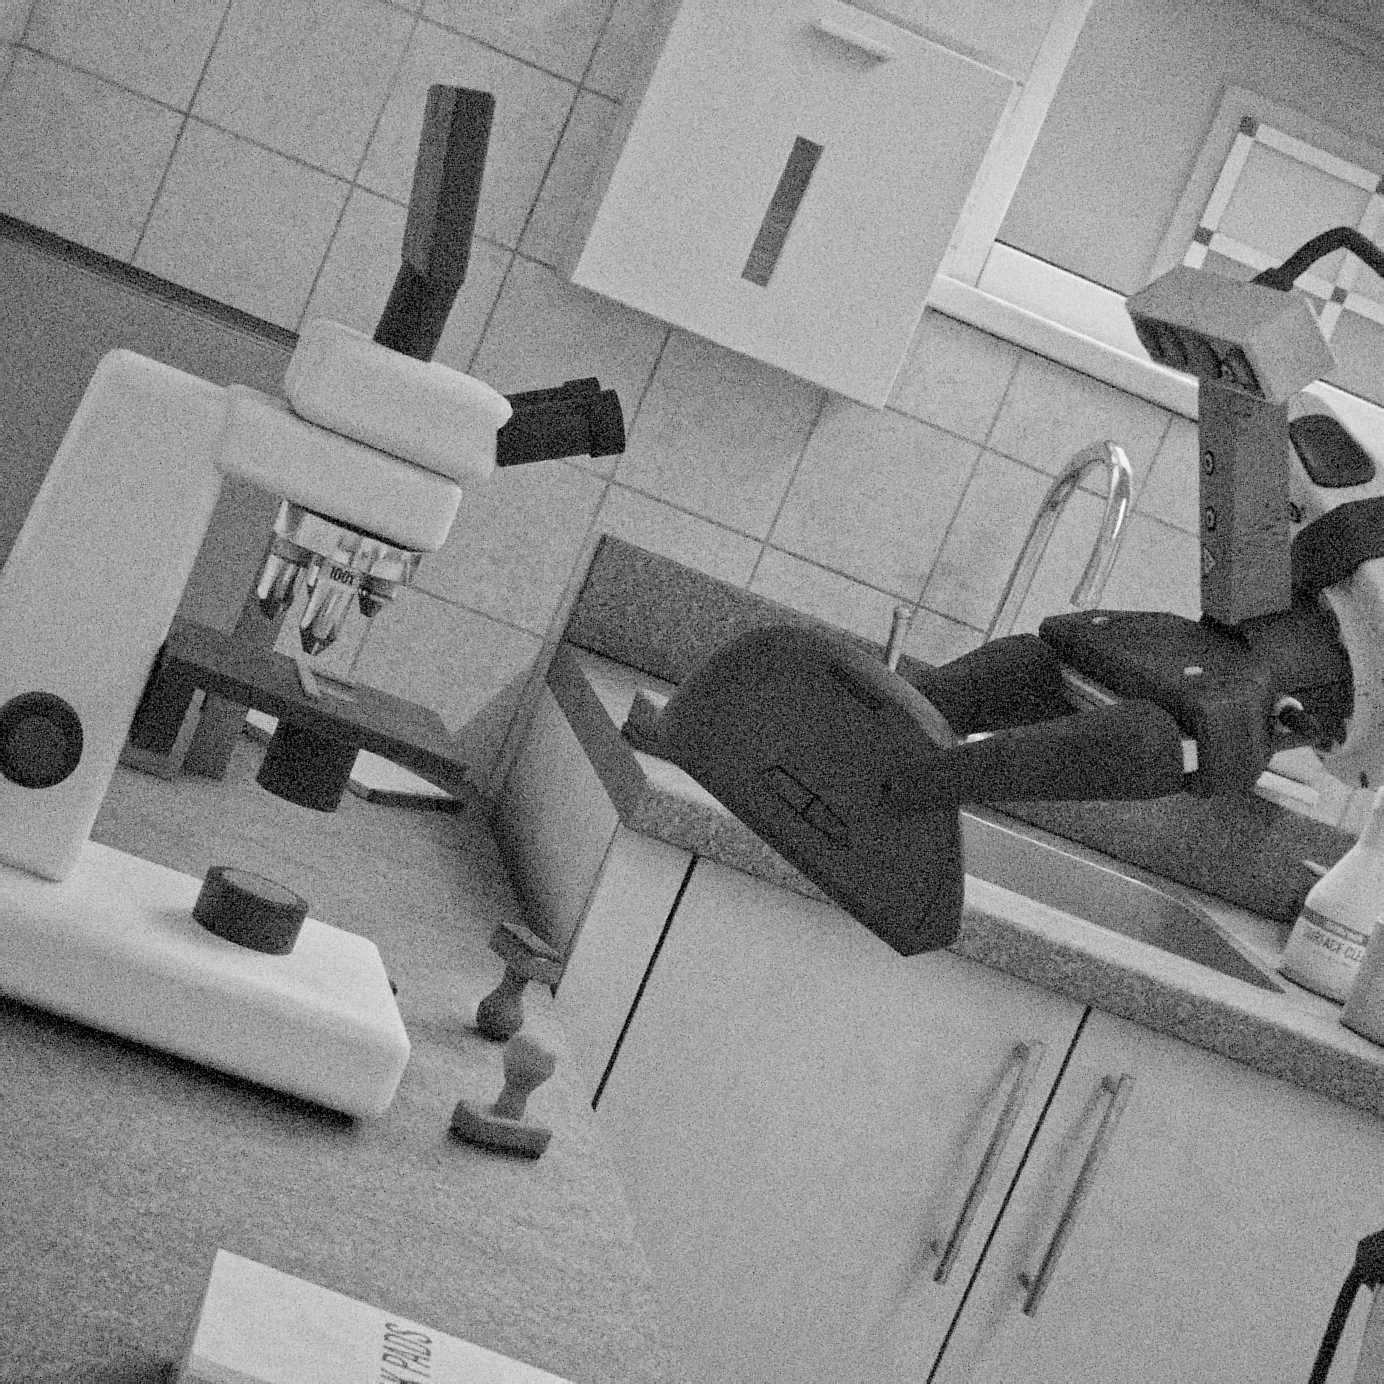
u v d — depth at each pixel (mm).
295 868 2258
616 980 2324
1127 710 995
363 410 1685
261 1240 1487
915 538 2893
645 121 2669
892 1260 2393
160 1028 1674
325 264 2777
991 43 2824
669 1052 2340
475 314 2803
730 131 2680
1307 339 983
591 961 2319
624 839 2306
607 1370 1507
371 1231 1563
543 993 2197
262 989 1686
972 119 2706
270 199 2761
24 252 2288
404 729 1737
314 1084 1695
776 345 2718
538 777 2712
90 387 1701
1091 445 2745
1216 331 996
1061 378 2885
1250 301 1001
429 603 2843
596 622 2848
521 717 2872
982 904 2338
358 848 2408
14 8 2506
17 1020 1659
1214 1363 2444
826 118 2689
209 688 1674
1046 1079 2384
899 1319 2402
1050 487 2813
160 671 1708
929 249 2721
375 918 2209
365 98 2757
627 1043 2334
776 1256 2379
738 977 2337
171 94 2734
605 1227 1727
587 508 2847
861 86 2689
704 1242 2370
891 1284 2396
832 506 2877
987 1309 2410
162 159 2743
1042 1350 2422
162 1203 1481
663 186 2681
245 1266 1292
